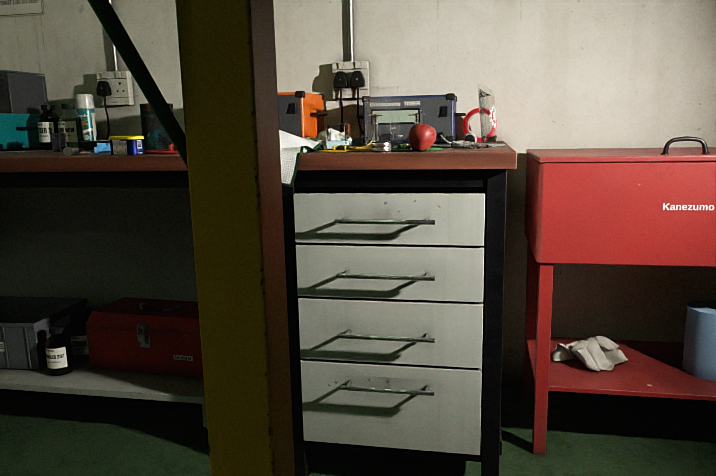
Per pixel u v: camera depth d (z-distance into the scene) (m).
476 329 1.469
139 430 1.962
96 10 0.260
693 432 1.874
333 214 1.483
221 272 0.327
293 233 1.531
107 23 0.265
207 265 0.328
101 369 2.055
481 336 1.470
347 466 1.731
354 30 2.109
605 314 2.129
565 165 1.592
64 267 2.449
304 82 2.177
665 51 1.934
